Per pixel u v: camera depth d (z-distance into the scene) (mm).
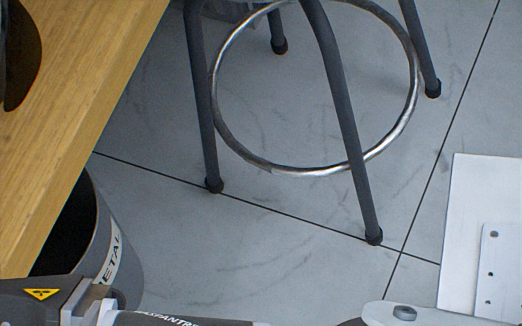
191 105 1555
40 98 575
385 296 1405
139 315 299
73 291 361
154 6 608
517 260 896
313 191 1477
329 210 1463
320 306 1409
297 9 1601
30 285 359
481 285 890
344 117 1153
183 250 1464
